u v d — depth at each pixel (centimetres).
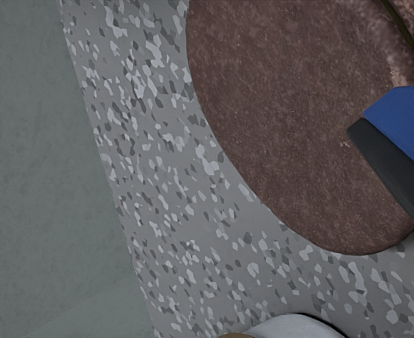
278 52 17.8
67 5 25.8
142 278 29.4
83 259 85.1
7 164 79.0
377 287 20.7
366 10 15.8
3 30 76.5
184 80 23.1
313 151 18.3
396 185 6.5
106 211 85.6
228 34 18.8
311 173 18.6
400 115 7.3
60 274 84.0
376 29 15.8
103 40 25.2
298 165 18.8
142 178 26.7
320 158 18.2
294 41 17.4
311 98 17.7
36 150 80.4
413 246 19.3
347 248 18.8
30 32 77.9
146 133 25.5
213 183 24.0
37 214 81.6
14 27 77.0
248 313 25.4
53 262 83.4
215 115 20.3
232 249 24.7
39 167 80.8
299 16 17.0
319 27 16.7
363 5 15.9
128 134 26.3
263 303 24.6
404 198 6.5
